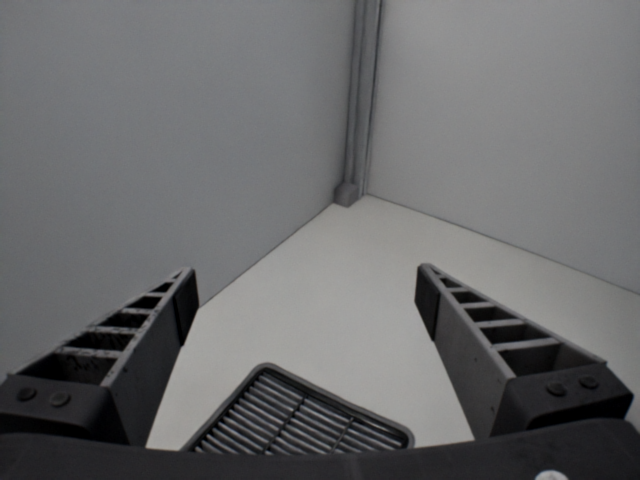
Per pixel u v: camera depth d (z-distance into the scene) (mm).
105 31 328
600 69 538
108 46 338
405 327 590
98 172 382
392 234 785
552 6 534
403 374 521
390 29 704
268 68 550
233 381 499
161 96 417
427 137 770
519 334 103
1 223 302
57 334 390
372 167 870
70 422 63
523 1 556
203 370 509
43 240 348
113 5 323
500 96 656
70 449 52
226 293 631
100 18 318
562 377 77
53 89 307
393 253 736
